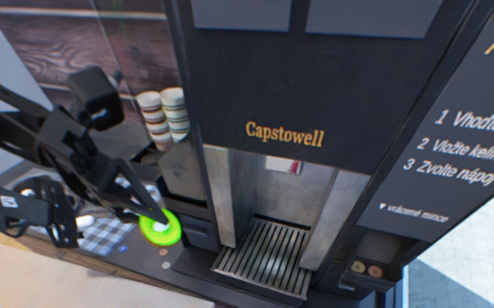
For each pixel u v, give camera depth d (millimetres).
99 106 214
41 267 472
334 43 155
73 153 167
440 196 216
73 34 577
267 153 244
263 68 181
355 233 295
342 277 322
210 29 173
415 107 168
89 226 590
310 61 167
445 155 186
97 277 454
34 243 756
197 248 524
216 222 390
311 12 145
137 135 778
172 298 423
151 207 238
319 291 453
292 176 384
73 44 599
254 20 158
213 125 239
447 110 163
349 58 159
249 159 344
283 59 172
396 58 150
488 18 126
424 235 259
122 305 418
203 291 474
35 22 586
